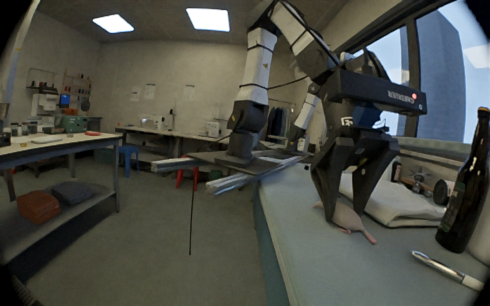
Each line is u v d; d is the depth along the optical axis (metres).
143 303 0.720
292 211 0.268
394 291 0.102
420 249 0.163
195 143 3.331
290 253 0.164
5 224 0.433
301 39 0.289
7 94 0.507
